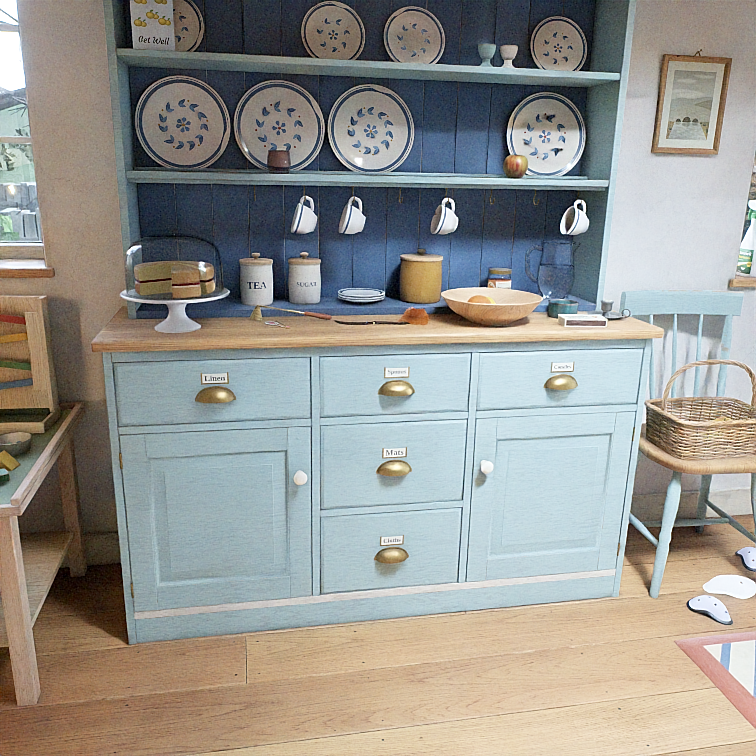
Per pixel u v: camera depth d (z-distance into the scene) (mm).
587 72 2018
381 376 1889
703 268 2494
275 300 2175
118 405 1782
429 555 2073
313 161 2135
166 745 1631
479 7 2100
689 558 2483
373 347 1863
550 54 2155
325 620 2069
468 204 2260
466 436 1993
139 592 1933
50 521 2309
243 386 1826
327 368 1855
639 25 2216
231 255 2167
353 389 1885
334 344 1820
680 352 2574
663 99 2281
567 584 2197
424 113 2156
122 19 1902
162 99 2002
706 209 2432
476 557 2106
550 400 2005
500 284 2245
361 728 1693
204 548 1935
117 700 1766
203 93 2015
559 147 2240
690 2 2226
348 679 1856
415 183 2031
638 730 1704
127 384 1769
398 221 2233
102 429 2256
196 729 1679
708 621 2131
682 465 2151
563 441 2057
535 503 2094
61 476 2190
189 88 2007
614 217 2379
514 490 2068
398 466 1952
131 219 1942
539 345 1951
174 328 1820
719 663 1938
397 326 1949
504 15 2120
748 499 2797
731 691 1834
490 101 2185
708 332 2572
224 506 1911
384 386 1892
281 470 1919
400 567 2066
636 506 2706
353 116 2108
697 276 2499
